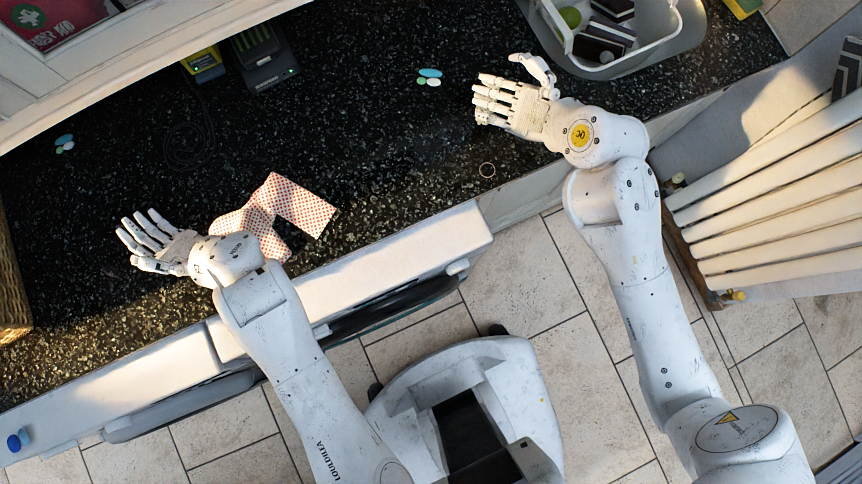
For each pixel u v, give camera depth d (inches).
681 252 70.97
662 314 23.54
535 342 69.68
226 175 37.38
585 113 22.99
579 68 41.16
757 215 46.42
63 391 36.72
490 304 70.70
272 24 36.76
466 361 57.85
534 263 71.66
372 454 23.57
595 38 44.85
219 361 37.75
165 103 38.57
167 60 24.85
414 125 37.88
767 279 48.59
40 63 20.74
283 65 37.22
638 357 25.02
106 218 36.93
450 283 49.39
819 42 35.62
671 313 23.59
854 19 31.55
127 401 36.59
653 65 38.64
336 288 37.92
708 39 39.08
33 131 24.31
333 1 39.97
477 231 38.57
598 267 71.44
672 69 38.57
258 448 67.48
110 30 21.30
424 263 38.18
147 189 37.29
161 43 23.82
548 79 26.27
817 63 36.77
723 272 58.49
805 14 35.30
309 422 23.35
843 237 36.60
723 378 68.28
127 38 22.33
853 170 33.18
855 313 69.51
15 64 19.92
